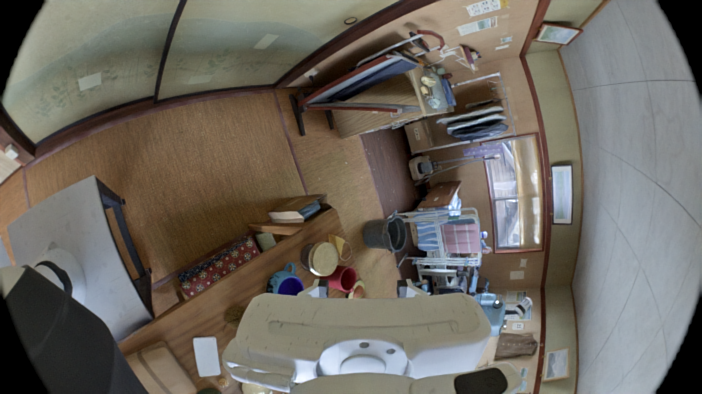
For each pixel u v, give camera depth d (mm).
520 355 1800
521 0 658
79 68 244
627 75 450
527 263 2707
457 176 3027
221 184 1134
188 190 981
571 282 2221
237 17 567
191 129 1002
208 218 1056
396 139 2778
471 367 115
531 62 1830
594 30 601
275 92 1458
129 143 723
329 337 139
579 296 1777
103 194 344
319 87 1810
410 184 2941
